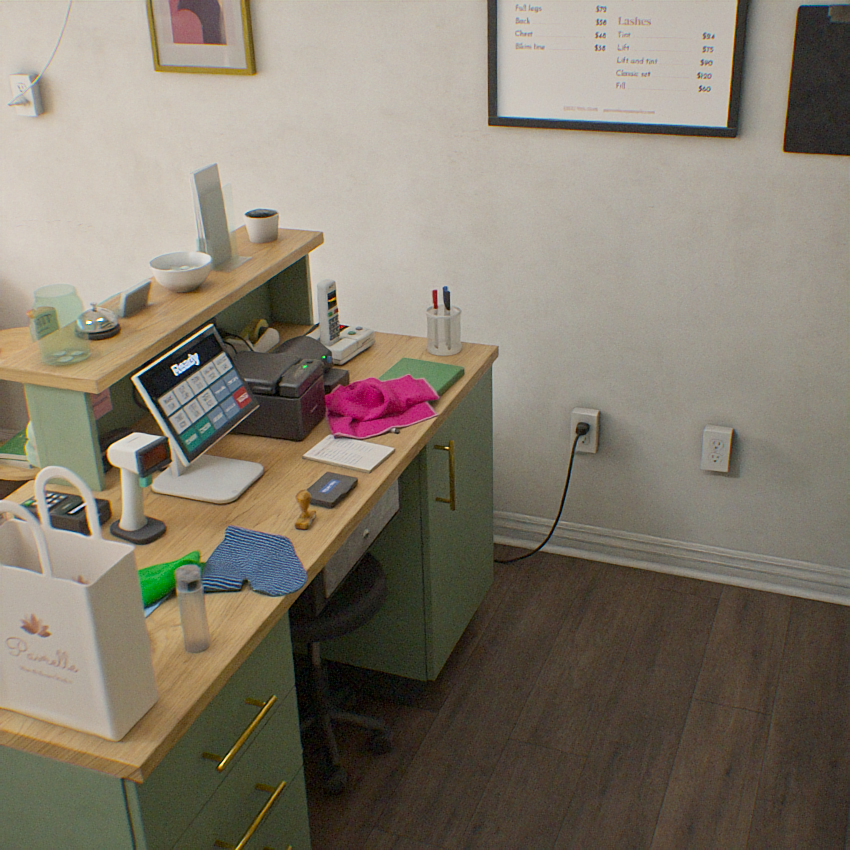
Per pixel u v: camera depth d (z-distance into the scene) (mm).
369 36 2941
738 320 2902
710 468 3058
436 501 2545
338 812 2477
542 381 3172
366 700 2800
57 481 2221
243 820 1869
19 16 3289
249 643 1772
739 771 2551
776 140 2692
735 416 3012
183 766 1665
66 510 2062
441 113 2957
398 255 3170
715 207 2806
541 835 2403
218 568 1917
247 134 3183
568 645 2969
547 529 3356
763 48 2620
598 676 2855
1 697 1630
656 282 2938
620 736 2661
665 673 2858
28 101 3354
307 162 3152
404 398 2446
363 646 2741
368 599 2382
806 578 3117
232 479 2193
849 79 2572
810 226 2745
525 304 3094
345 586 2419
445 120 2961
